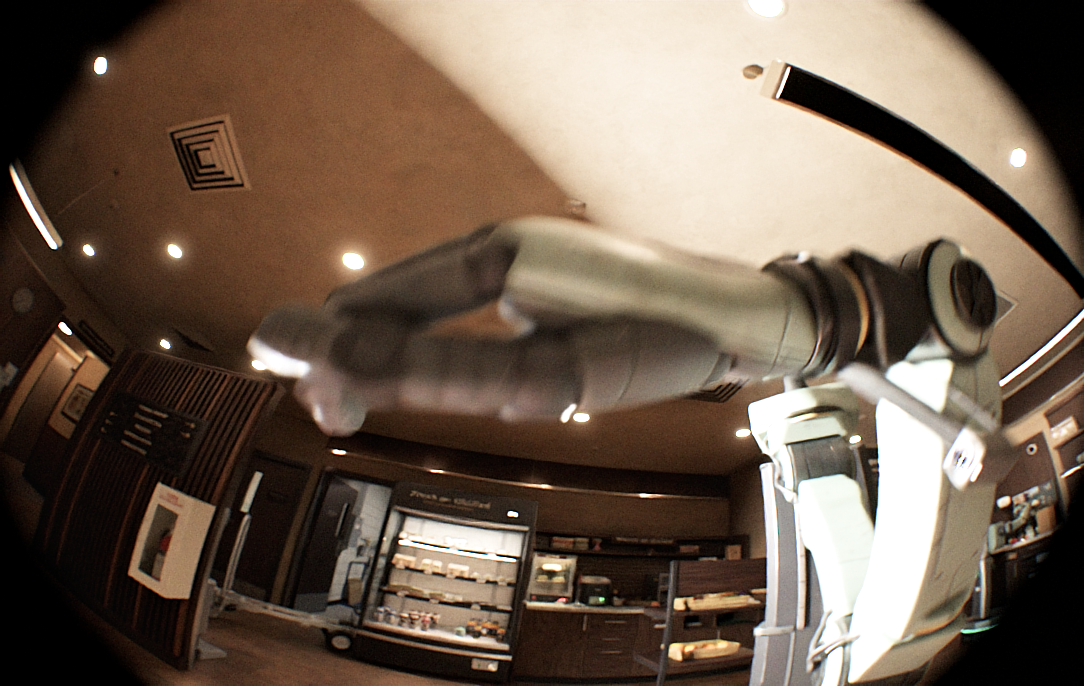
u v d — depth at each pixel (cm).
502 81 106.7
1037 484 144.3
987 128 64.2
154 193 146.8
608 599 292.2
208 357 326.8
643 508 395.0
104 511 118.4
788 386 66.5
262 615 235.0
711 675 217.2
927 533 11.2
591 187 143.2
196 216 164.8
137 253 193.1
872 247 139.3
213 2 58.1
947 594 9.8
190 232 175.9
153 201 152.0
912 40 51.4
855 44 64.8
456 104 115.7
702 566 149.1
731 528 377.9
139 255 195.0
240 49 83.8
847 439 50.7
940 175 50.6
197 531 126.3
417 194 153.3
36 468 194.0
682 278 10.8
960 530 10.4
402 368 8.9
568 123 119.8
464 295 10.4
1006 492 182.5
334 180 147.4
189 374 195.3
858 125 49.4
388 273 13.0
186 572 110.3
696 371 10.9
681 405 288.8
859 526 30.9
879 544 14.9
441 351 9.3
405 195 154.0
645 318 10.4
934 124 77.5
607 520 383.2
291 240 180.9
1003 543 121.6
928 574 10.4
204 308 247.4
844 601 21.5
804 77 44.8
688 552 338.5
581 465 424.1
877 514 49.5
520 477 407.8
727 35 78.8
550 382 9.5
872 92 78.9
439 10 81.4
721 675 212.7
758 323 11.1
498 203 154.8
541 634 246.3
